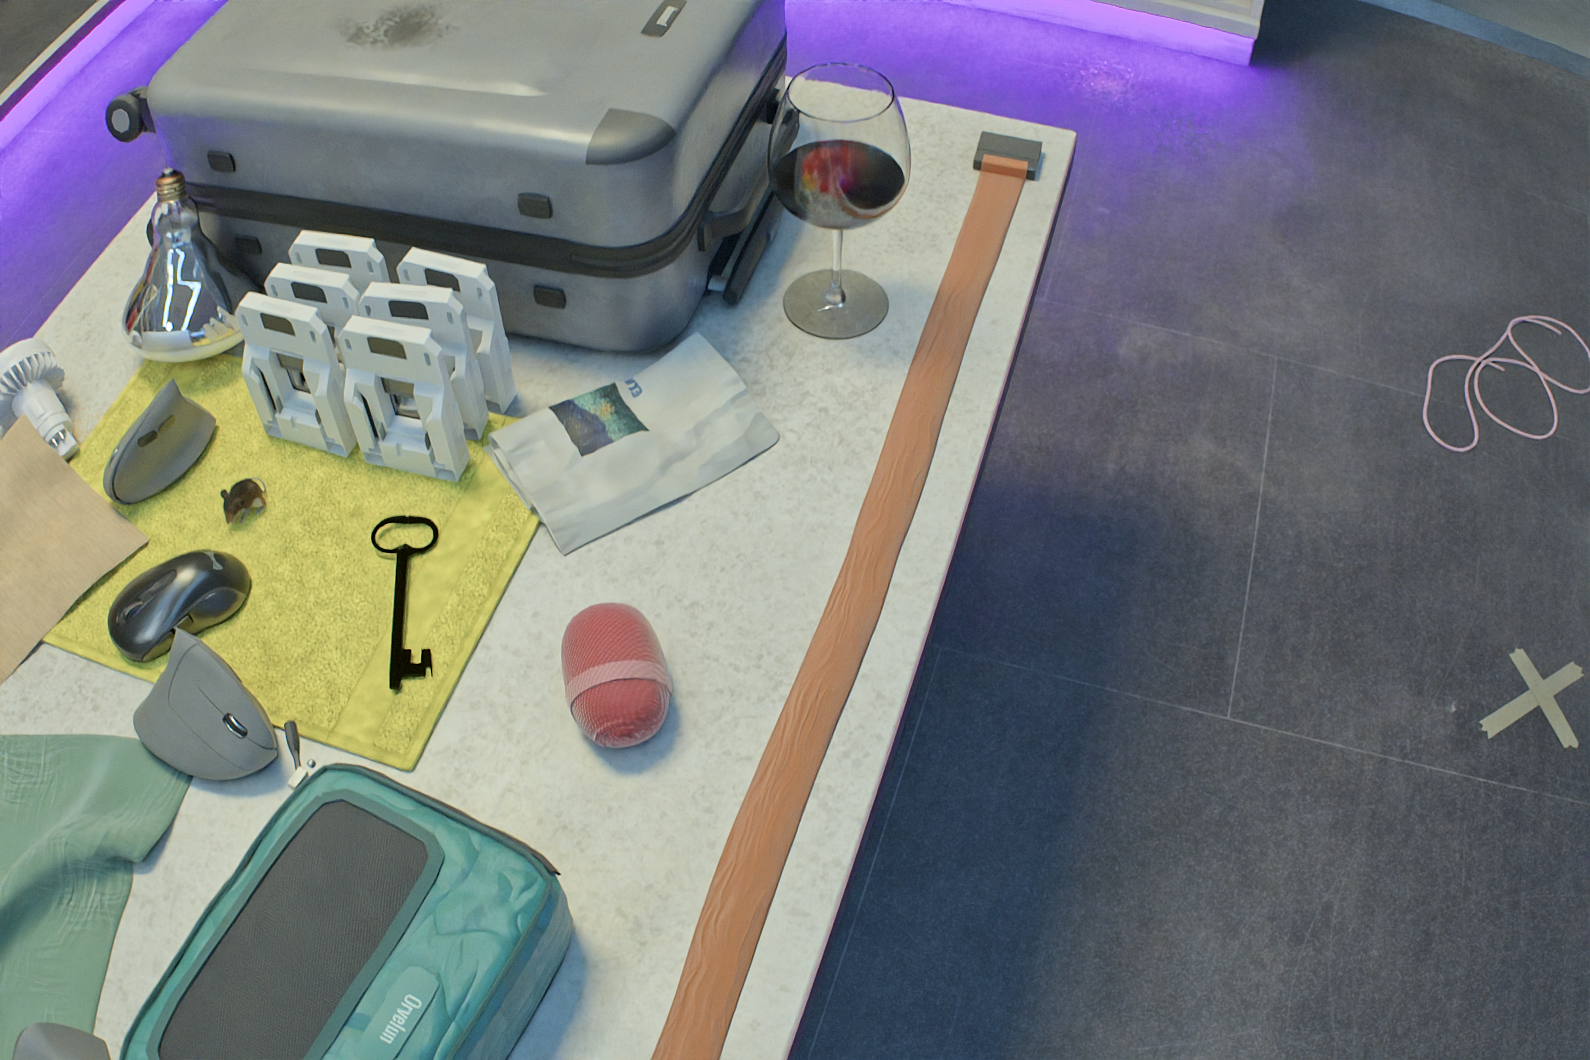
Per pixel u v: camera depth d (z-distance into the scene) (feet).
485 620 3.163
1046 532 5.655
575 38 3.358
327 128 3.258
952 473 3.439
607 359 3.680
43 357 3.459
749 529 3.337
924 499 3.390
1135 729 5.098
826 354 3.686
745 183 3.866
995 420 3.593
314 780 2.649
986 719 5.133
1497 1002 4.359
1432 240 6.833
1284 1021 4.386
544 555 3.293
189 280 3.492
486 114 3.186
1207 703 5.160
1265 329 6.383
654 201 3.258
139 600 3.122
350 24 3.435
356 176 3.360
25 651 3.098
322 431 3.419
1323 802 4.892
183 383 3.637
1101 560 5.569
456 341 3.285
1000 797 4.938
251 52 3.389
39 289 6.677
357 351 3.187
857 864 2.911
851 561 3.268
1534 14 8.541
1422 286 6.604
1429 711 5.113
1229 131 7.348
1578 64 8.147
